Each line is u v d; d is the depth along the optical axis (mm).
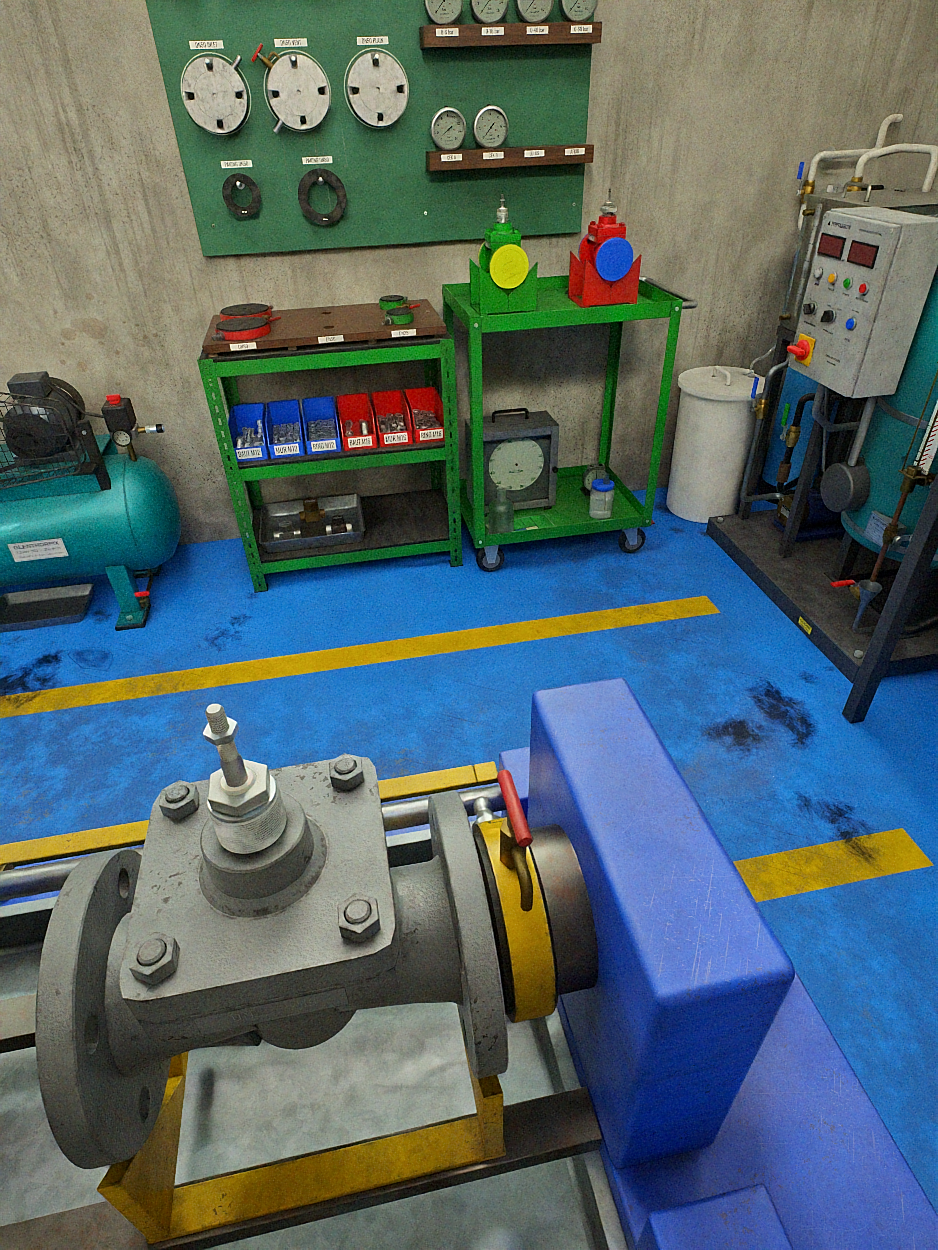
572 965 410
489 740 1859
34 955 653
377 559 2474
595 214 2339
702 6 2070
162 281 2210
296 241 2184
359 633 2248
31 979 635
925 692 1956
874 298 1623
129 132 1984
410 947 403
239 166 2047
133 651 2207
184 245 2166
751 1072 494
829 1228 425
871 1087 1192
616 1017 391
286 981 330
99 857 416
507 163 2111
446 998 417
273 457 2219
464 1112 542
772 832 1604
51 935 362
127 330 2270
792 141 2326
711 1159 454
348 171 2105
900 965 1355
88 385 2342
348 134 2053
